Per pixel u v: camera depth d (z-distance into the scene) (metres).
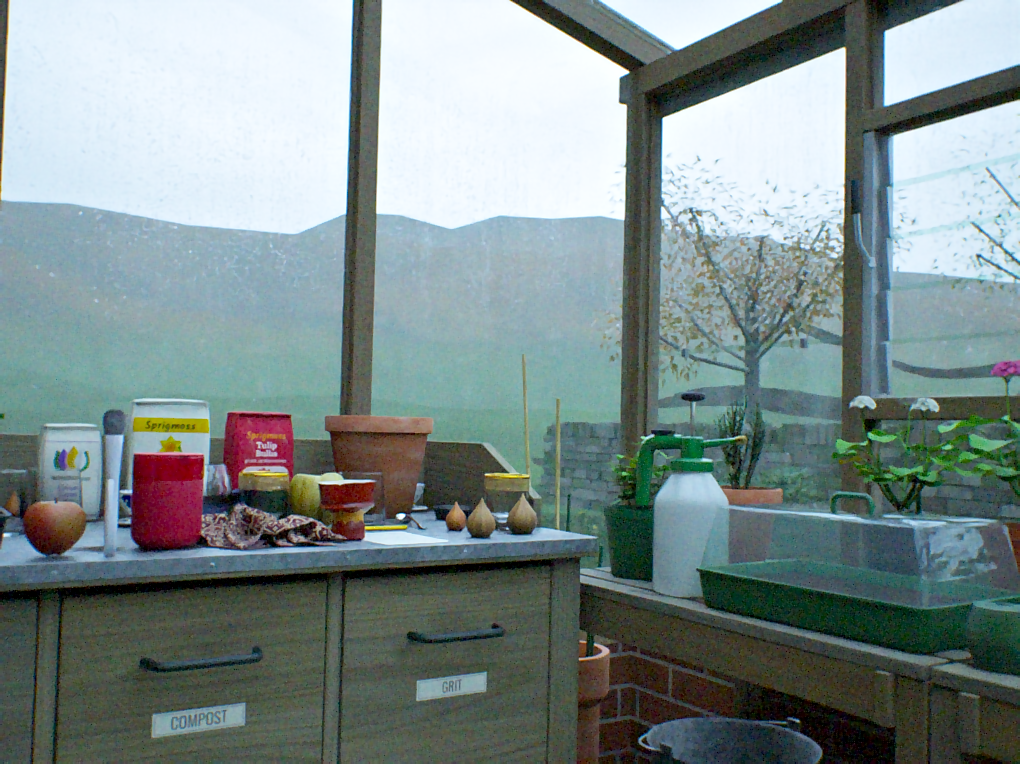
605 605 1.545
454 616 1.435
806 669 1.203
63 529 1.154
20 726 1.132
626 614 1.500
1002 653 1.025
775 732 1.753
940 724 1.049
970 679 1.018
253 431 1.718
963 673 1.030
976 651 1.047
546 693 1.517
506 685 1.479
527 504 1.565
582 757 1.931
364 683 1.358
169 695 1.221
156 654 1.214
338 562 1.308
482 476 1.815
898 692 1.095
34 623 1.143
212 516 1.383
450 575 1.433
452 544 1.400
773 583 1.276
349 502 1.403
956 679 1.031
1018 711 0.976
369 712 1.361
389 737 1.376
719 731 1.792
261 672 1.282
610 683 2.292
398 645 1.387
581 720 1.932
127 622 1.197
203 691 1.243
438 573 1.424
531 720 1.501
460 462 1.888
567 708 1.536
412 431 1.753
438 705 1.418
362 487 1.411
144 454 1.252
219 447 1.798
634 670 2.317
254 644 1.278
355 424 1.729
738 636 1.301
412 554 1.366
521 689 1.493
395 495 1.762
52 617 1.156
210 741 1.246
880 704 1.102
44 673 1.150
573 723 1.541
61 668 1.157
